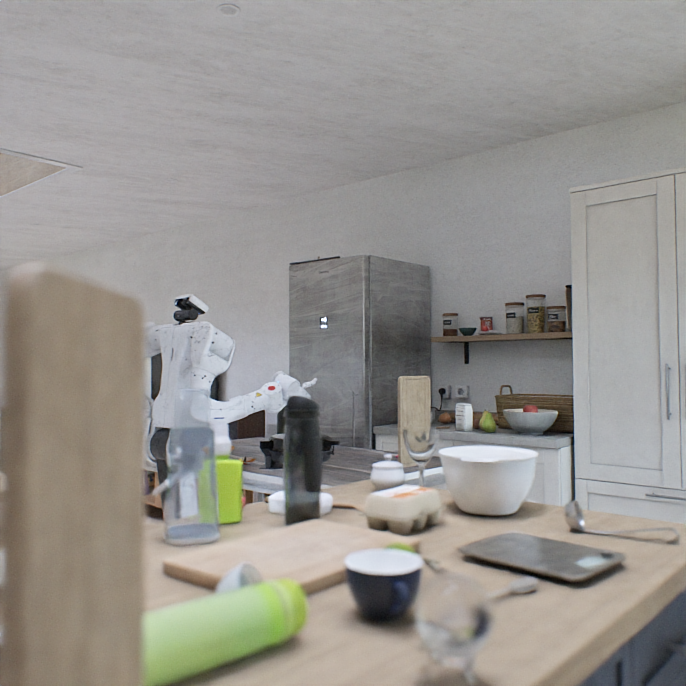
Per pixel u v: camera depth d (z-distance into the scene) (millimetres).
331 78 2927
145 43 2602
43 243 6796
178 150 3892
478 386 3918
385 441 3607
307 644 769
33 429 348
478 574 1023
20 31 2504
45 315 363
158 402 2691
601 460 2957
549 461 2984
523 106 3255
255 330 5262
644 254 2855
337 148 3870
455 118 3409
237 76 2902
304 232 4920
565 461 3006
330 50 2667
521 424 3101
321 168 4261
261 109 3276
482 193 3930
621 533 1267
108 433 465
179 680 683
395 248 4352
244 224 5383
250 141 3742
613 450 2923
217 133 3611
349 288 3706
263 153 3954
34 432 349
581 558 1044
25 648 339
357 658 732
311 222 4874
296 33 2529
